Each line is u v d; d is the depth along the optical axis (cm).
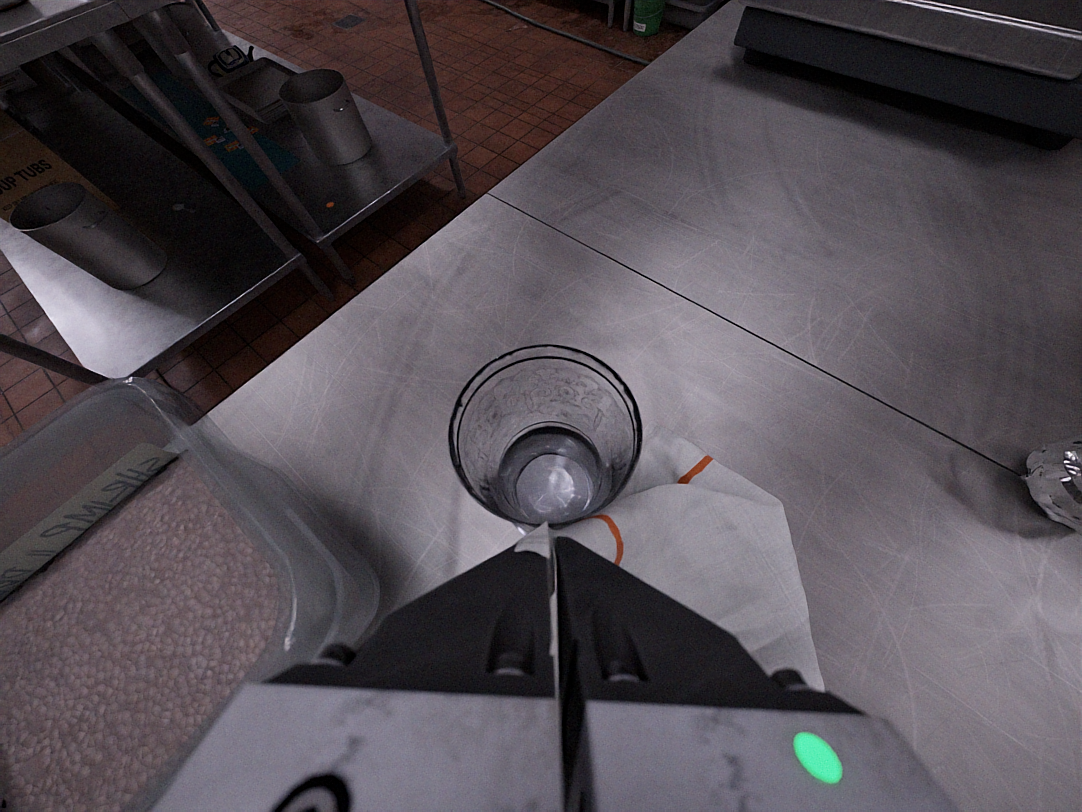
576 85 217.7
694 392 28.7
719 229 36.0
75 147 172.7
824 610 22.1
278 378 31.4
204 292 127.7
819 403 27.7
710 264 34.2
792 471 25.7
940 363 28.6
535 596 7.6
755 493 24.8
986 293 31.1
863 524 24.0
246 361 144.9
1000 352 28.7
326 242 138.2
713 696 5.2
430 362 31.3
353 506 26.4
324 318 152.0
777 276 33.1
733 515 23.0
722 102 45.1
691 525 23.3
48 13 70.1
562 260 35.4
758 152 40.7
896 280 32.2
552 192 39.8
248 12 290.7
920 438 26.2
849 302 31.5
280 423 29.6
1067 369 27.8
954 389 27.6
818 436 26.6
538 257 35.8
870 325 30.4
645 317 32.0
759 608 21.7
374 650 5.6
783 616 21.2
